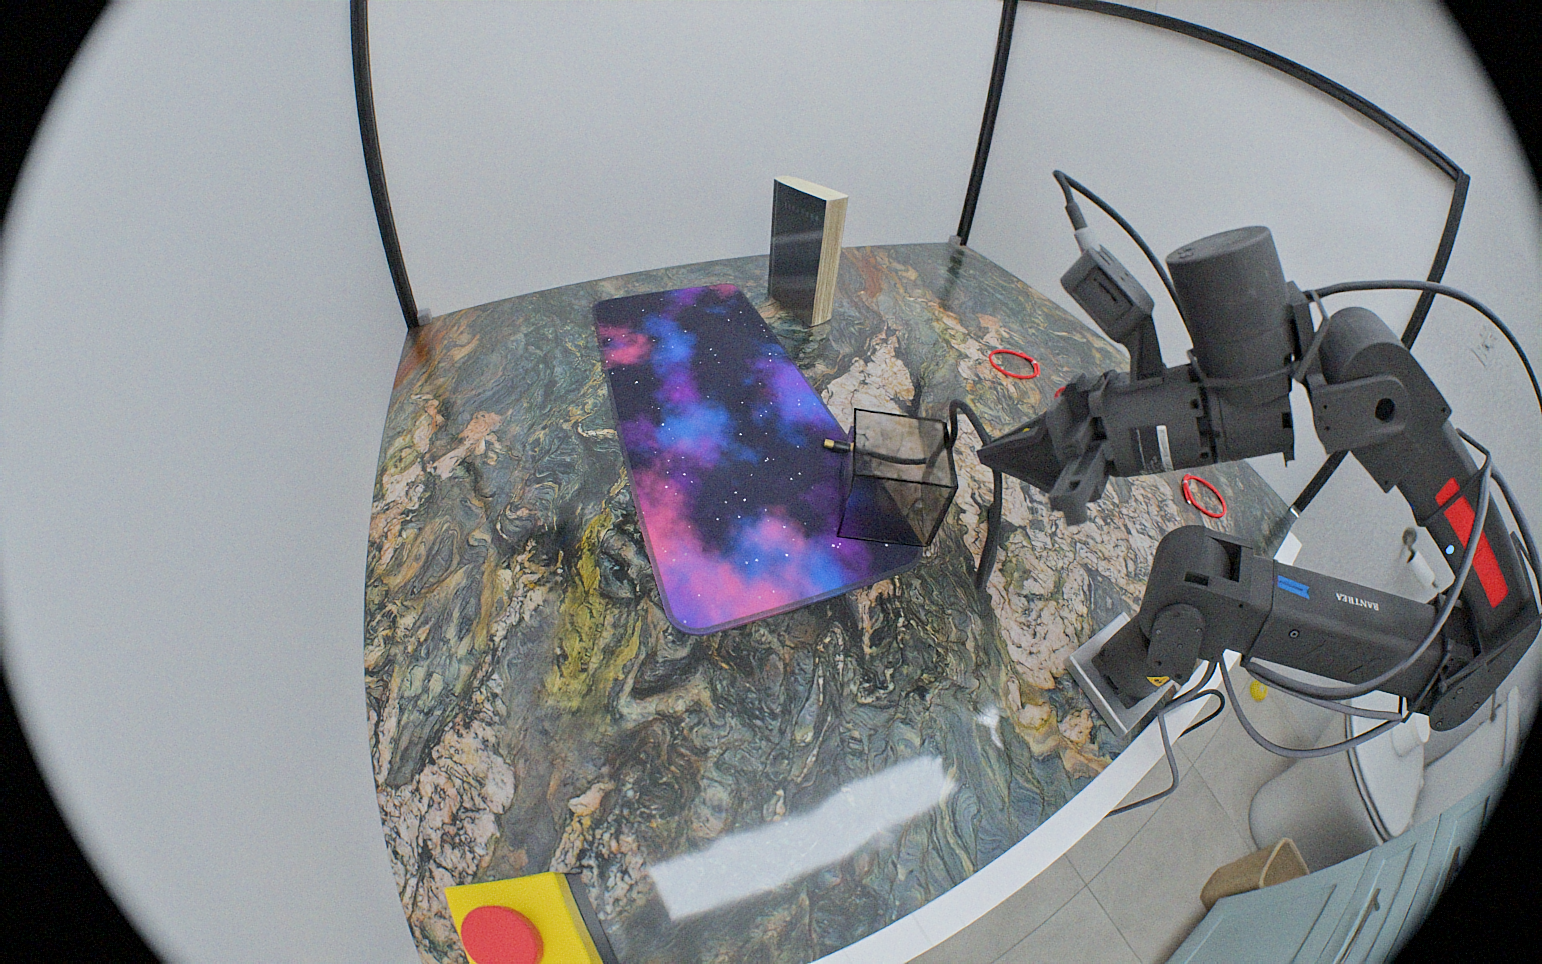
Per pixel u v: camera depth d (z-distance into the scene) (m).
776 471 0.470
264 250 0.229
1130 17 0.450
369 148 0.437
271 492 0.225
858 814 0.263
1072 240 0.755
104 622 0.056
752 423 0.515
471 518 0.403
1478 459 0.320
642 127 0.613
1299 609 0.184
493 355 0.583
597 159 0.618
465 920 0.134
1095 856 0.712
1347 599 0.168
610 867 0.225
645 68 0.554
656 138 0.633
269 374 0.240
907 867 0.236
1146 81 0.500
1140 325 0.214
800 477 0.467
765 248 0.837
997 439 0.324
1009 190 0.841
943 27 0.647
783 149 0.723
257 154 0.196
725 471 0.465
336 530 0.311
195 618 0.120
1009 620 0.372
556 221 0.653
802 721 0.310
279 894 0.081
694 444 0.487
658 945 0.191
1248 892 0.414
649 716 0.303
